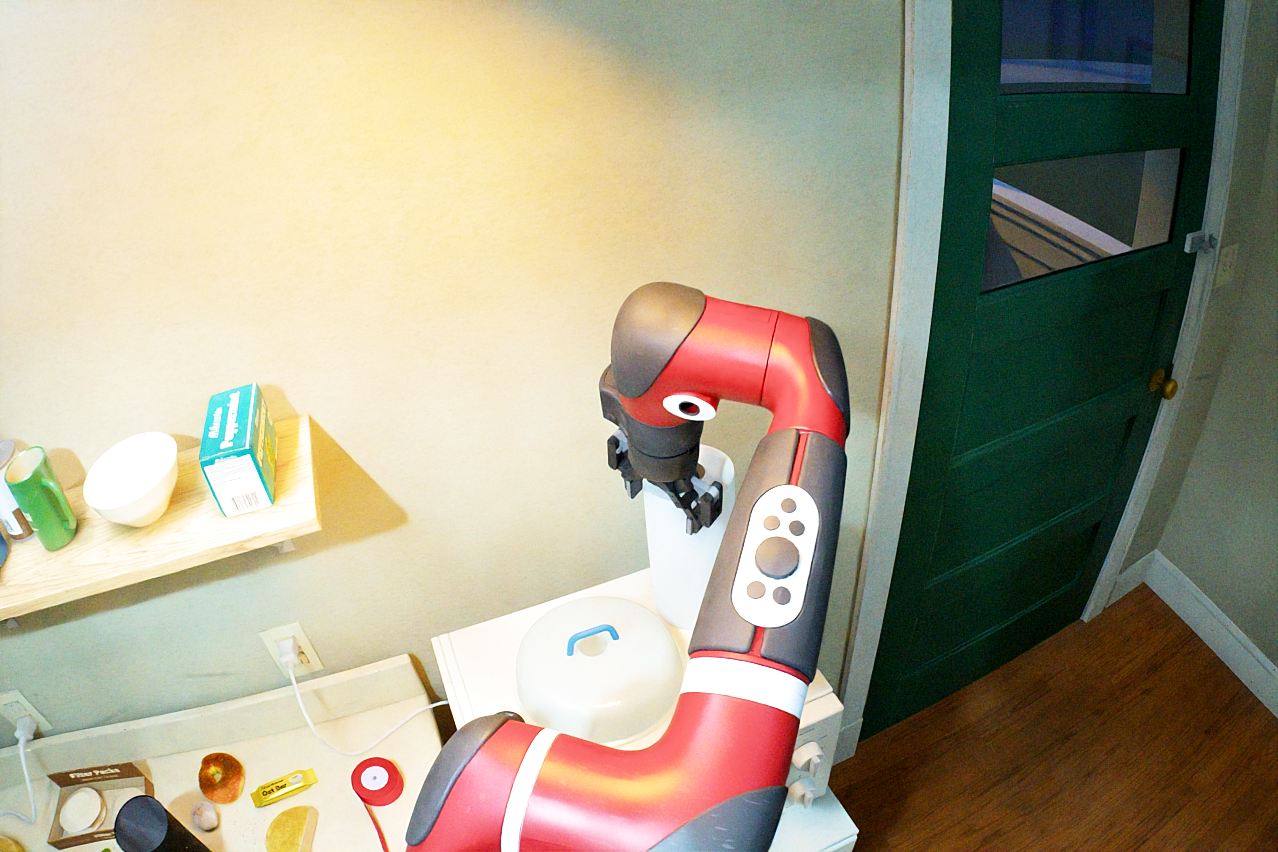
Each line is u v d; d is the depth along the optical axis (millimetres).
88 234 691
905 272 1162
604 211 950
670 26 857
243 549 744
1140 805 1663
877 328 1228
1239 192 1515
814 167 1032
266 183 767
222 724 1071
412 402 978
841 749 1933
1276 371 1670
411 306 913
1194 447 2040
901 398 1309
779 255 1084
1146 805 1656
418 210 858
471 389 1003
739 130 962
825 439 608
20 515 712
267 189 771
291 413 916
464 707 957
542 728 526
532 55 816
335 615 1098
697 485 847
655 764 493
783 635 527
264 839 951
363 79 755
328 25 707
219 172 736
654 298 671
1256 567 1844
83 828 873
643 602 1094
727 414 1195
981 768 1896
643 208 968
